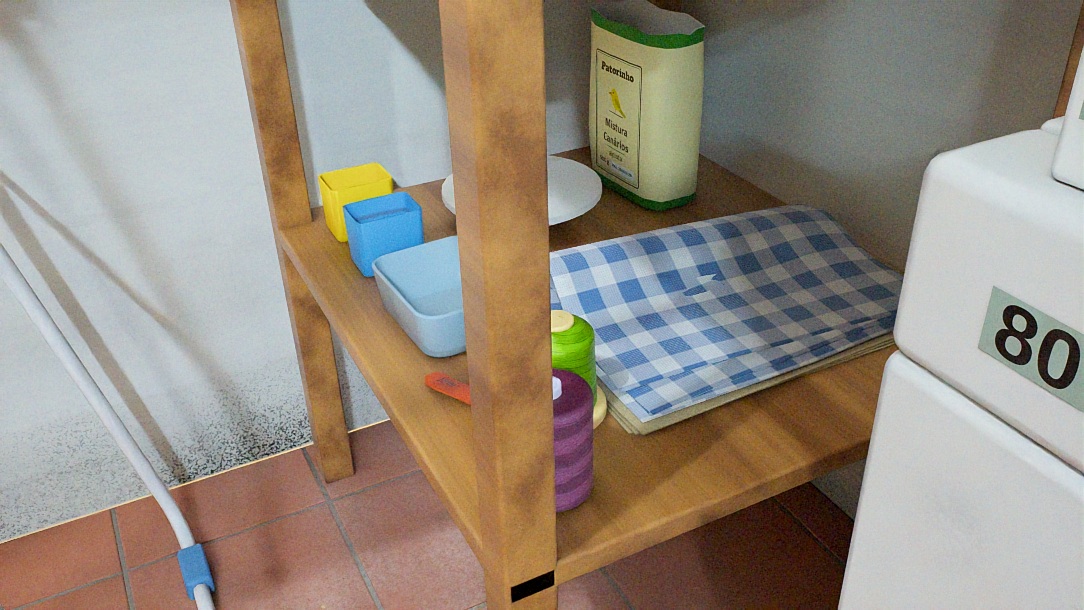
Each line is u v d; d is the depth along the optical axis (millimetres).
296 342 950
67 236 862
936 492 451
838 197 865
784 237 778
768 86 911
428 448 608
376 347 705
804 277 751
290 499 1010
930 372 443
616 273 732
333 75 906
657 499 564
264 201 931
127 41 812
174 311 941
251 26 779
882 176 810
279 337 1007
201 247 924
